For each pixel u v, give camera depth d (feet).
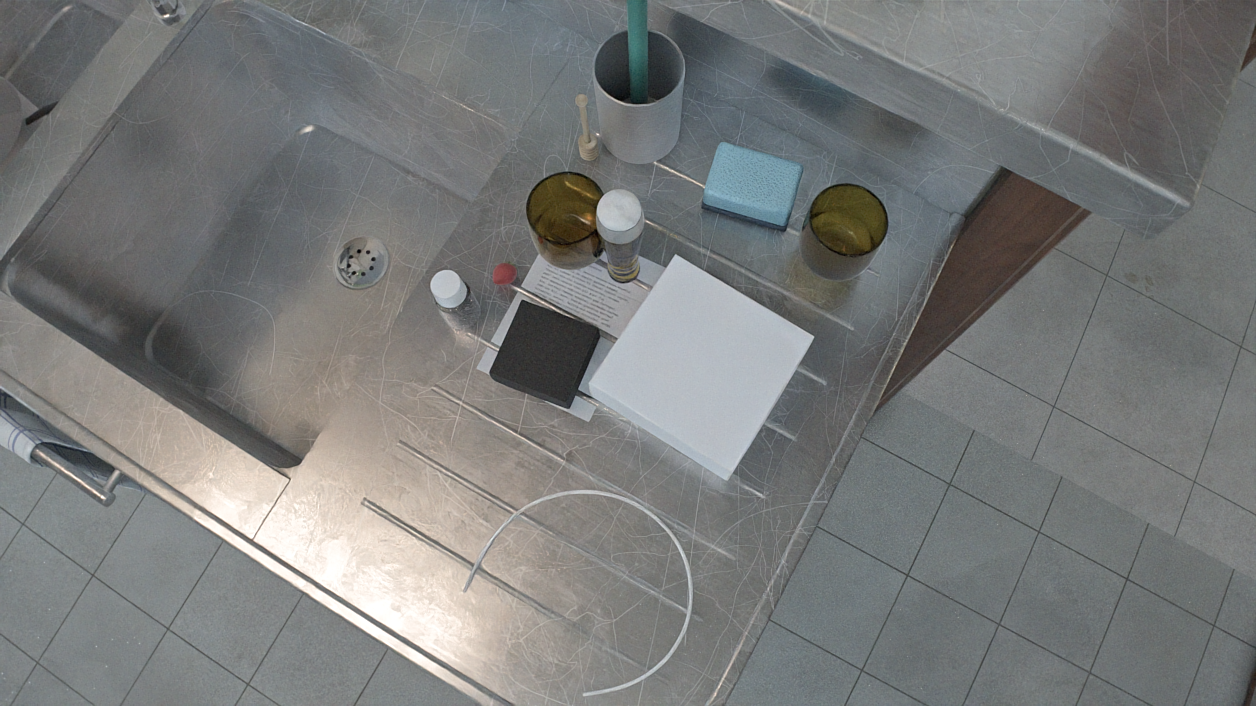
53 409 2.825
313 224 4.109
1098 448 5.672
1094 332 5.900
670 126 2.913
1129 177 0.903
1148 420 5.723
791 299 2.947
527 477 2.784
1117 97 0.925
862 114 2.808
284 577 2.670
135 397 2.861
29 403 2.829
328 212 4.126
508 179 3.077
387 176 4.177
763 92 2.987
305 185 4.168
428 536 2.730
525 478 2.783
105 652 5.324
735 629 2.650
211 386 3.888
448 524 2.742
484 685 2.605
